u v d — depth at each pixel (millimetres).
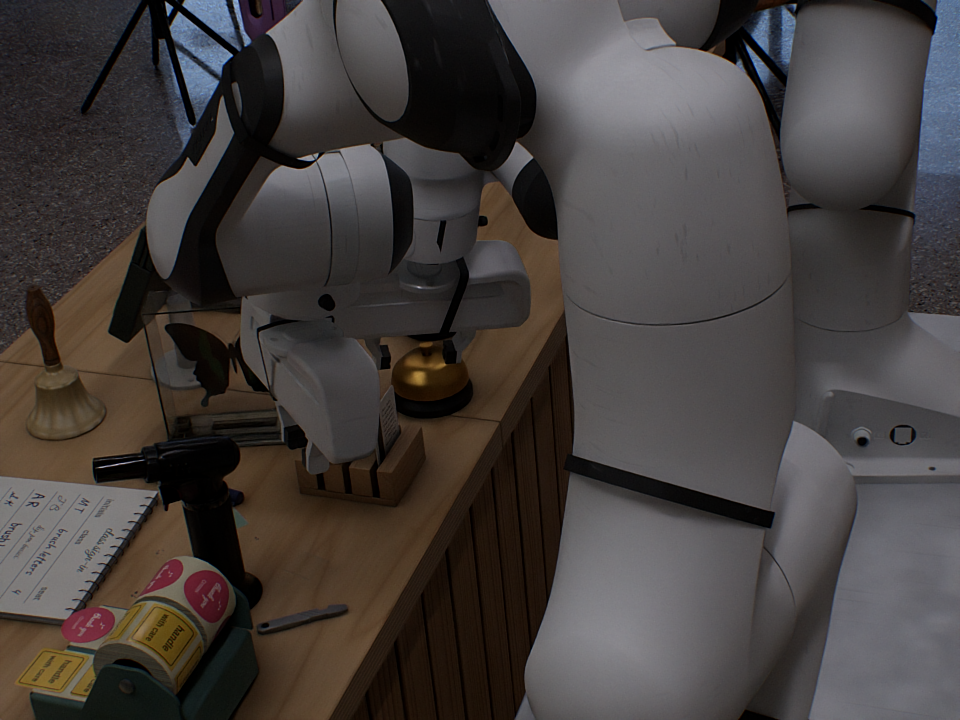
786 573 853
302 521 1537
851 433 1510
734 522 792
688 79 723
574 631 800
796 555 863
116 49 4851
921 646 1318
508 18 728
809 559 871
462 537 1626
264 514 1551
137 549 1521
